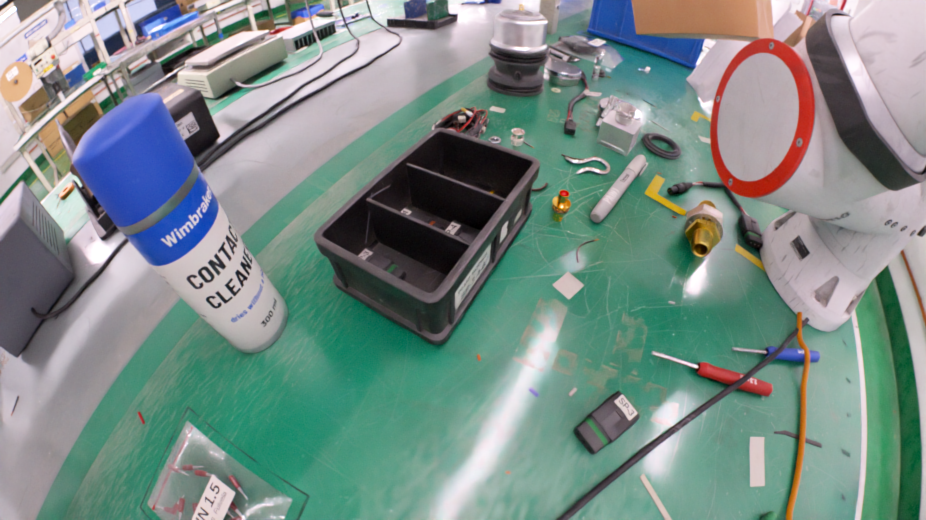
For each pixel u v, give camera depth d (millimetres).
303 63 596
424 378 228
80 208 352
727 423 202
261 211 325
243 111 476
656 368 232
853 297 212
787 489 164
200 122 373
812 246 231
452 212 291
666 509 172
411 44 631
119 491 149
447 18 728
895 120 75
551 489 185
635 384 225
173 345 230
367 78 519
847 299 211
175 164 124
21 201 184
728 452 189
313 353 236
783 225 273
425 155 297
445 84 493
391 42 645
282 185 349
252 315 208
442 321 224
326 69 560
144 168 107
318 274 277
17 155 1883
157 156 111
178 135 126
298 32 657
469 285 242
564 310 261
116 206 105
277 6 4793
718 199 352
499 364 235
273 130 426
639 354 239
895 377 904
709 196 354
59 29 980
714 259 295
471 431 208
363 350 239
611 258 292
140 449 174
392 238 271
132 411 190
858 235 180
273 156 385
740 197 359
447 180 266
